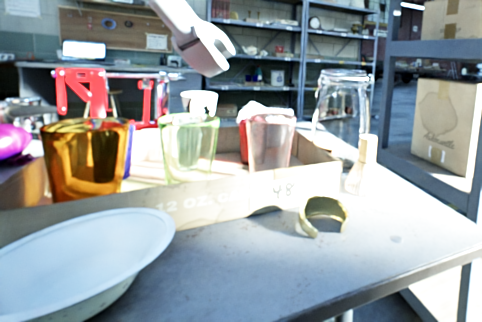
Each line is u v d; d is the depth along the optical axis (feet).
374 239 1.185
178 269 0.960
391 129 13.414
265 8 12.928
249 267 0.985
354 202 1.484
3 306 0.730
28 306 0.788
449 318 3.063
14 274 0.794
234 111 11.758
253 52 11.997
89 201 1.000
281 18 13.318
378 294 0.958
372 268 1.019
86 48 9.740
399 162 3.594
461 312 2.779
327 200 1.305
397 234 1.231
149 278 0.920
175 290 0.880
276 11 13.168
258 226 1.219
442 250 1.147
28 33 9.612
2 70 9.484
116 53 10.660
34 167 1.259
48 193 1.380
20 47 9.577
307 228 1.158
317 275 0.969
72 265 0.892
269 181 1.306
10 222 0.922
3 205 1.062
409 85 42.263
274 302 0.855
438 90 3.406
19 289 0.787
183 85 9.816
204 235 1.138
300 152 1.983
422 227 1.297
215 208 1.206
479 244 1.209
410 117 16.781
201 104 2.545
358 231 1.233
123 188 1.449
